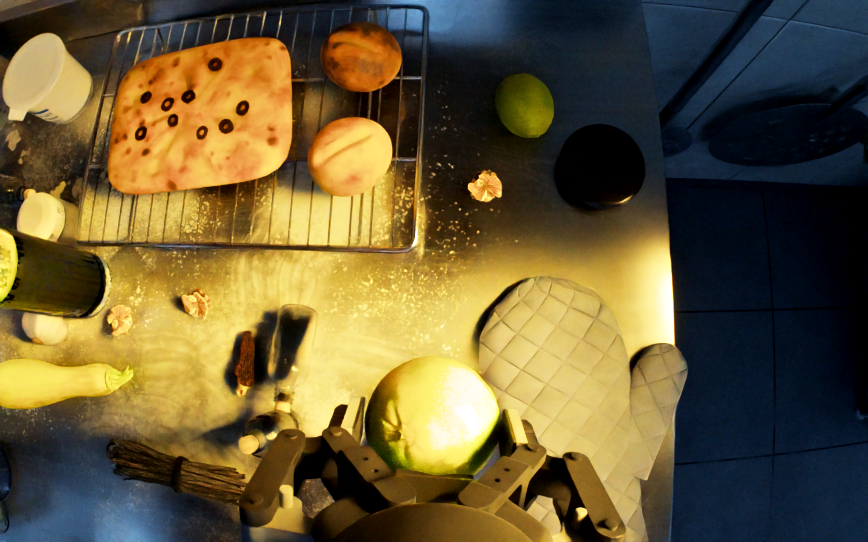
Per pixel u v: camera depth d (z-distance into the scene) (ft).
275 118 1.673
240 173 1.662
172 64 1.725
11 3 1.772
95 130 1.819
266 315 1.764
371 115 1.842
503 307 1.656
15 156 1.937
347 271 1.768
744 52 2.303
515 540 0.449
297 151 1.736
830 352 4.296
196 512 1.681
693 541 4.151
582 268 1.722
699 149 3.650
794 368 4.304
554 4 1.866
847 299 4.351
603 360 1.587
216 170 1.661
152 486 1.702
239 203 1.827
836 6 1.800
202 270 1.801
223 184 1.696
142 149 1.684
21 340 1.813
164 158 1.673
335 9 1.818
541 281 1.662
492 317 1.662
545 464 0.729
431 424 0.794
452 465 0.795
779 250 4.468
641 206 1.739
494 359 1.621
